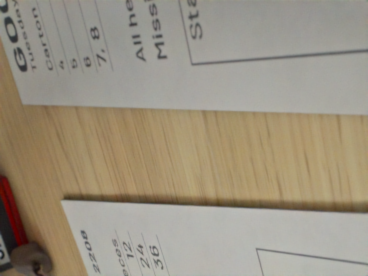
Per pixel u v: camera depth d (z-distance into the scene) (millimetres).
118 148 240
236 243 191
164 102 193
